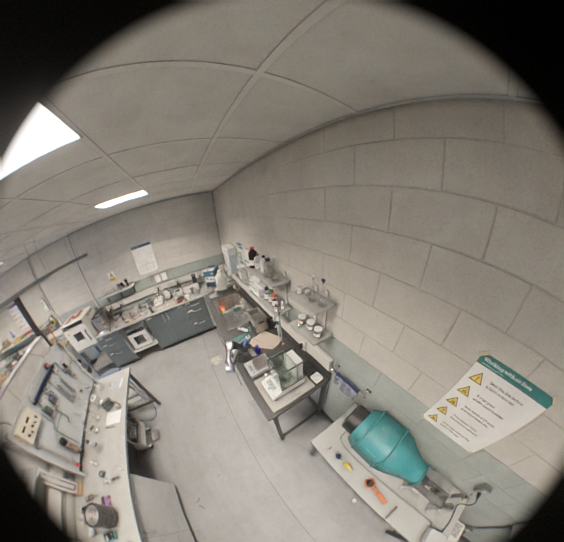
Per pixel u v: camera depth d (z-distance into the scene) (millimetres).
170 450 1438
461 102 168
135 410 1799
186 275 3225
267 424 1886
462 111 187
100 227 1803
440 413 624
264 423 1897
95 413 937
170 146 596
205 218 2990
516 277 271
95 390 1157
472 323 447
